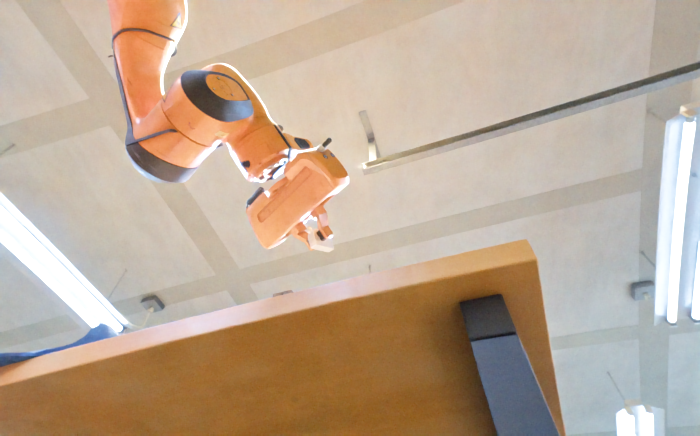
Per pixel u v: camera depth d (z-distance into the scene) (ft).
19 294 9.707
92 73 6.930
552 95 6.965
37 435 1.702
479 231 8.514
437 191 8.008
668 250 7.222
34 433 1.694
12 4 6.446
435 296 1.271
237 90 2.107
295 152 2.348
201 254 9.004
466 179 7.851
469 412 1.594
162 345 1.418
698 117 5.993
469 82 6.857
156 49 2.340
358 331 1.367
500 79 6.828
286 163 2.352
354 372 1.485
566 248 8.703
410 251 8.845
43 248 7.397
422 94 6.974
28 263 7.509
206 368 1.484
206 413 1.633
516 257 1.206
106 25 6.533
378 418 1.635
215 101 1.948
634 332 9.983
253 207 2.369
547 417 0.979
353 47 6.587
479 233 8.542
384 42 6.539
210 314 1.447
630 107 7.072
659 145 7.430
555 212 8.222
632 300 9.442
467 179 7.851
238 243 8.819
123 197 8.234
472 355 1.417
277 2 6.273
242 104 2.069
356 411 1.613
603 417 11.827
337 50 6.616
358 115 7.193
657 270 7.357
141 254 9.029
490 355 1.126
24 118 7.398
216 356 1.448
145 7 2.215
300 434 1.706
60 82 7.034
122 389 1.550
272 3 6.282
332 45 6.575
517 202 8.109
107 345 1.503
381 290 1.273
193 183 8.022
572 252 8.756
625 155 7.540
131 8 2.204
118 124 7.396
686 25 6.419
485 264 1.222
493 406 1.029
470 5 6.254
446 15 6.326
